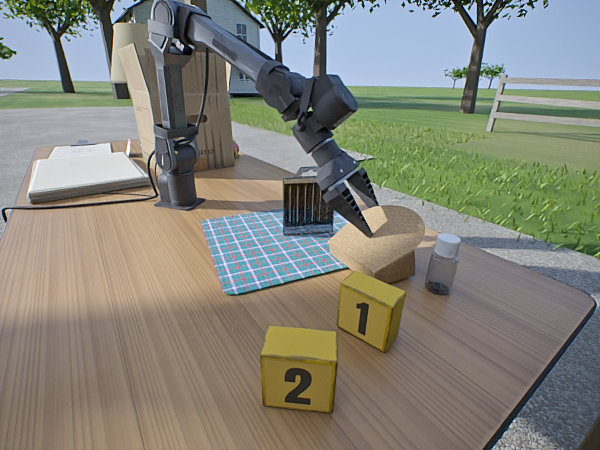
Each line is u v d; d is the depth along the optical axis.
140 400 0.302
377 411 0.296
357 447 0.266
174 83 0.653
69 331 0.382
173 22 0.559
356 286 0.363
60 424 0.279
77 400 0.300
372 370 0.338
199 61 0.950
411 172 3.958
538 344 0.377
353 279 0.376
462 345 0.373
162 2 0.553
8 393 0.306
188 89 0.961
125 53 0.948
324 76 0.473
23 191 0.852
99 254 0.552
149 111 0.938
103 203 0.769
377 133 7.245
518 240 2.237
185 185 0.741
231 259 0.537
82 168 0.968
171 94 0.656
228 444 0.266
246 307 0.429
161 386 0.316
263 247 0.579
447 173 3.818
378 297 0.345
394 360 0.351
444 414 0.294
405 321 0.409
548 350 0.368
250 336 0.380
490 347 0.371
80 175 0.898
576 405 1.082
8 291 0.452
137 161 1.192
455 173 3.905
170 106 0.665
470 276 0.509
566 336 0.390
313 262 0.533
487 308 0.436
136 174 0.918
